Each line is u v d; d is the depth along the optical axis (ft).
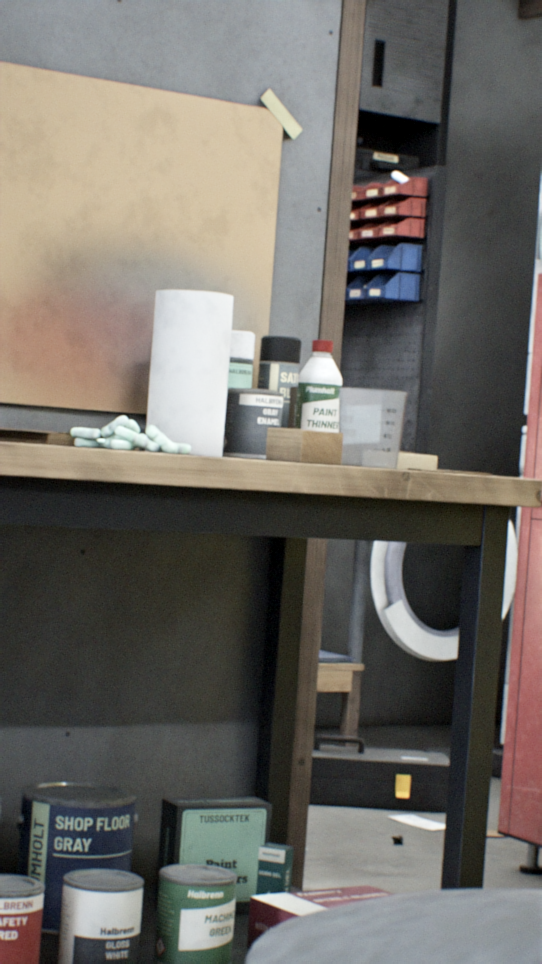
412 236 18.354
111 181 10.080
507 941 3.688
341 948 3.753
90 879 8.533
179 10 10.268
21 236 9.840
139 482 7.967
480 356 22.647
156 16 10.202
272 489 8.288
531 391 14.548
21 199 9.831
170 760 10.449
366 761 16.764
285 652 10.550
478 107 22.468
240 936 9.337
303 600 10.595
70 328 10.001
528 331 22.986
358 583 18.769
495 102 22.587
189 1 10.296
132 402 10.200
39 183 9.876
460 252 22.434
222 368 9.004
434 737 21.533
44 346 9.932
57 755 10.109
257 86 10.529
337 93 10.780
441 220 18.410
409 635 18.210
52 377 9.962
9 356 9.837
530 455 14.517
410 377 18.536
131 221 10.149
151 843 10.414
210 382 8.952
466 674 9.046
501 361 22.805
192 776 10.522
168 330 8.945
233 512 8.324
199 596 10.493
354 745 18.385
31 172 9.852
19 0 9.809
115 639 10.249
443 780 16.795
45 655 10.049
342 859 14.544
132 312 10.176
